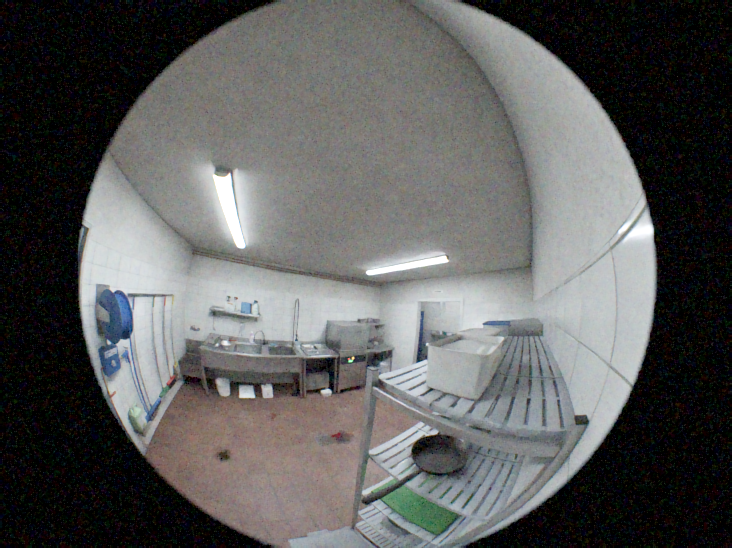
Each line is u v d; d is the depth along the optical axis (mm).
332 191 872
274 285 2917
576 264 163
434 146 496
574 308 175
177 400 741
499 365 408
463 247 1504
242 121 326
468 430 157
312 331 3272
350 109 371
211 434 659
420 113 360
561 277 289
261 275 2777
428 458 281
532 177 363
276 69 163
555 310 366
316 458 987
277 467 681
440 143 473
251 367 1904
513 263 1730
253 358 1958
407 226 1241
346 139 512
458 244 1451
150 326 684
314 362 3183
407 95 297
